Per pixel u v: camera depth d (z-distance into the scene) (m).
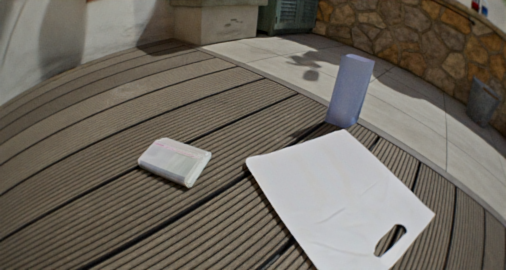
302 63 1.055
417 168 0.531
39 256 0.203
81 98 0.651
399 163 0.505
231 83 0.785
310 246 0.317
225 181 0.429
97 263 0.252
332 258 0.299
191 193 0.395
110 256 0.270
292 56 1.136
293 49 1.266
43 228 0.250
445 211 0.366
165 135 0.522
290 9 1.466
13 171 0.321
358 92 0.562
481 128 0.807
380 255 0.302
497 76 0.742
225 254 0.307
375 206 0.389
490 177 0.457
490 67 0.776
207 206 0.378
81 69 0.898
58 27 0.741
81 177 0.377
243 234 0.338
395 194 0.411
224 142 0.523
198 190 0.404
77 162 0.407
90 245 0.265
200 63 0.940
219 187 0.413
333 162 0.485
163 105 0.634
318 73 0.963
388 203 0.393
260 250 0.317
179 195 0.389
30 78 0.721
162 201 0.370
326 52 1.322
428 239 0.314
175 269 0.274
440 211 0.370
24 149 0.396
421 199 0.403
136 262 0.267
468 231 0.303
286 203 0.385
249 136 0.547
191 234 0.327
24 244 0.200
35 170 0.352
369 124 0.648
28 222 0.243
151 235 0.314
